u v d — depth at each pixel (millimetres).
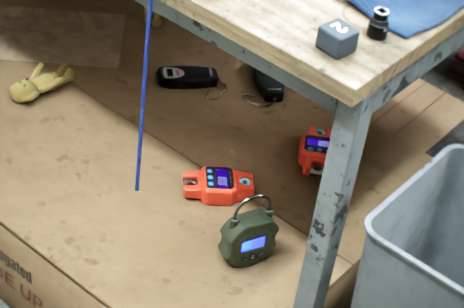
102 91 2264
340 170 1496
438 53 1572
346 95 1383
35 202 1963
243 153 2147
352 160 1487
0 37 2387
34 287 1940
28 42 2382
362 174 2135
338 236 1601
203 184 2001
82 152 2094
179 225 1957
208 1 1506
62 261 1850
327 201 1543
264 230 1843
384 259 1517
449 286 1442
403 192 1593
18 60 2321
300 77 1426
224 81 2343
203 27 1563
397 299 1539
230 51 1546
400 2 1547
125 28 2473
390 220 1605
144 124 2188
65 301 1882
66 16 2486
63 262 1848
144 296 1805
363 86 1384
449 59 2698
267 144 2179
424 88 2571
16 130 2127
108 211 1966
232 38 1482
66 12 2499
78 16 2492
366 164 2162
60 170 2043
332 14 1515
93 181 2028
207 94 2296
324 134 2168
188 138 2166
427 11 1545
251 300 1825
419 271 1478
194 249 1910
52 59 2337
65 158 2074
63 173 2037
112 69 2333
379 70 1411
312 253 1618
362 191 2092
